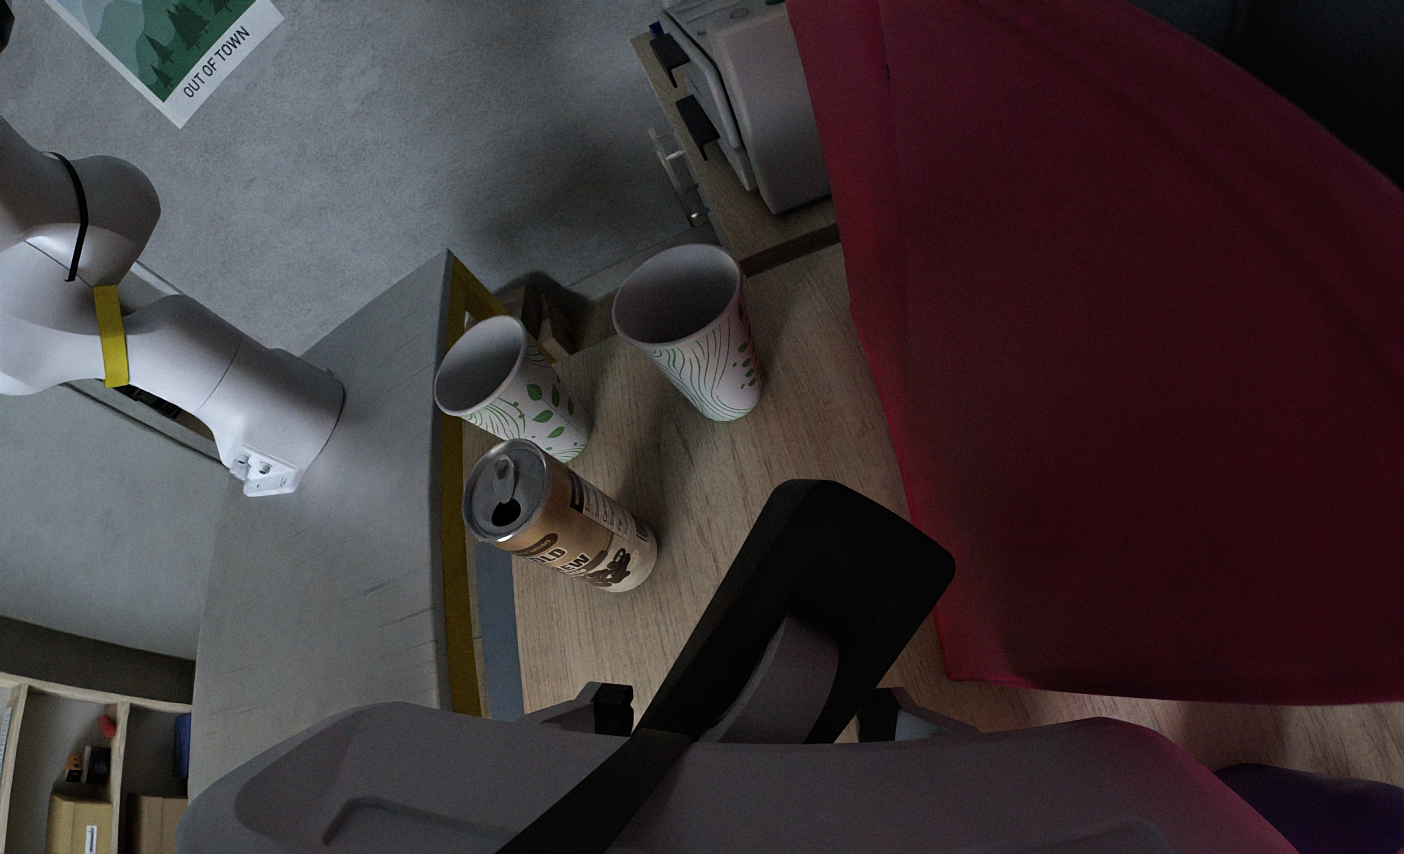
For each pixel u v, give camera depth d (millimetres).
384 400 497
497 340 346
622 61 1010
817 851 65
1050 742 85
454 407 323
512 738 98
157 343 338
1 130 146
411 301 578
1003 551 118
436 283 573
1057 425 72
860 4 89
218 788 55
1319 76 116
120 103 662
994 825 65
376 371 533
